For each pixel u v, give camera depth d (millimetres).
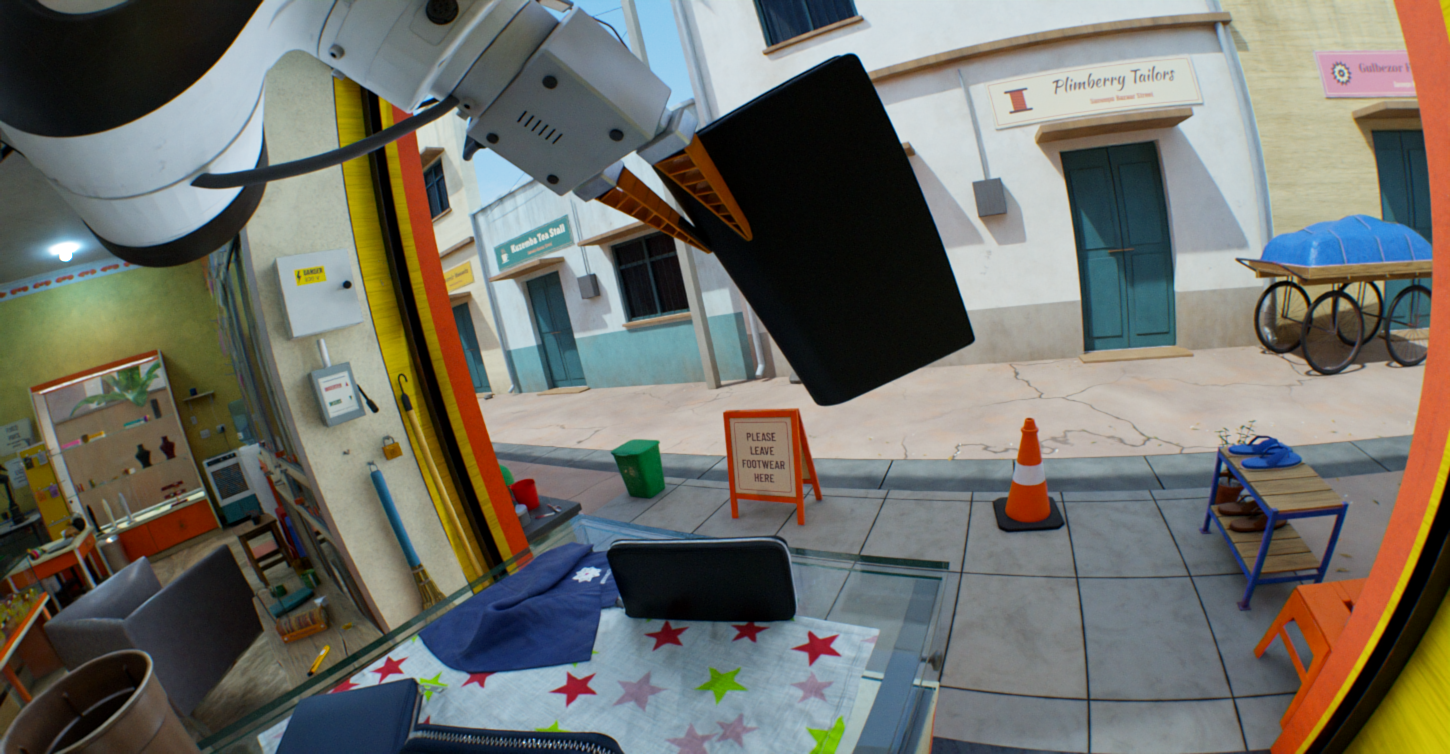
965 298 4337
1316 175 1974
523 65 155
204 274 3626
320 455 1145
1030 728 894
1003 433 2753
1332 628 452
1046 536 1665
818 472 2886
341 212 1210
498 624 456
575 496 3261
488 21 138
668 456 3750
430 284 1483
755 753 286
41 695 125
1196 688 738
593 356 7386
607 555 463
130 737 143
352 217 1249
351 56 126
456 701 371
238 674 1465
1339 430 1293
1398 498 295
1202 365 2797
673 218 265
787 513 2459
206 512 3361
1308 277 1743
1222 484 1338
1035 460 1749
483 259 8237
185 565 2732
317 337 1158
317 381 1105
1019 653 1159
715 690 358
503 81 157
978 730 953
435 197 8878
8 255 1531
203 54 68
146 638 851
